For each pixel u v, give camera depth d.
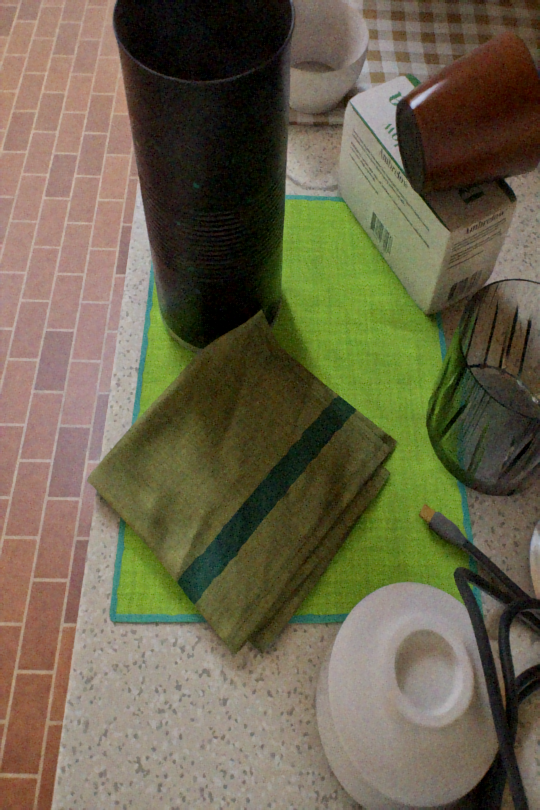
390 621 0.350
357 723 0.333
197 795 0.377
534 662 0.414
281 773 0.383
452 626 0.349
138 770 0.382
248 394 0.492
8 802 1.190
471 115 0.431
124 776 0.381
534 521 0.456
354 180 0.560
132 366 0.508
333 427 0.481
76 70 2.125
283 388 0.495
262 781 0.381
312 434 0.477
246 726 0.394
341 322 0.530
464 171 0.448
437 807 0.338
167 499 0.452
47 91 2.076
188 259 0.439
